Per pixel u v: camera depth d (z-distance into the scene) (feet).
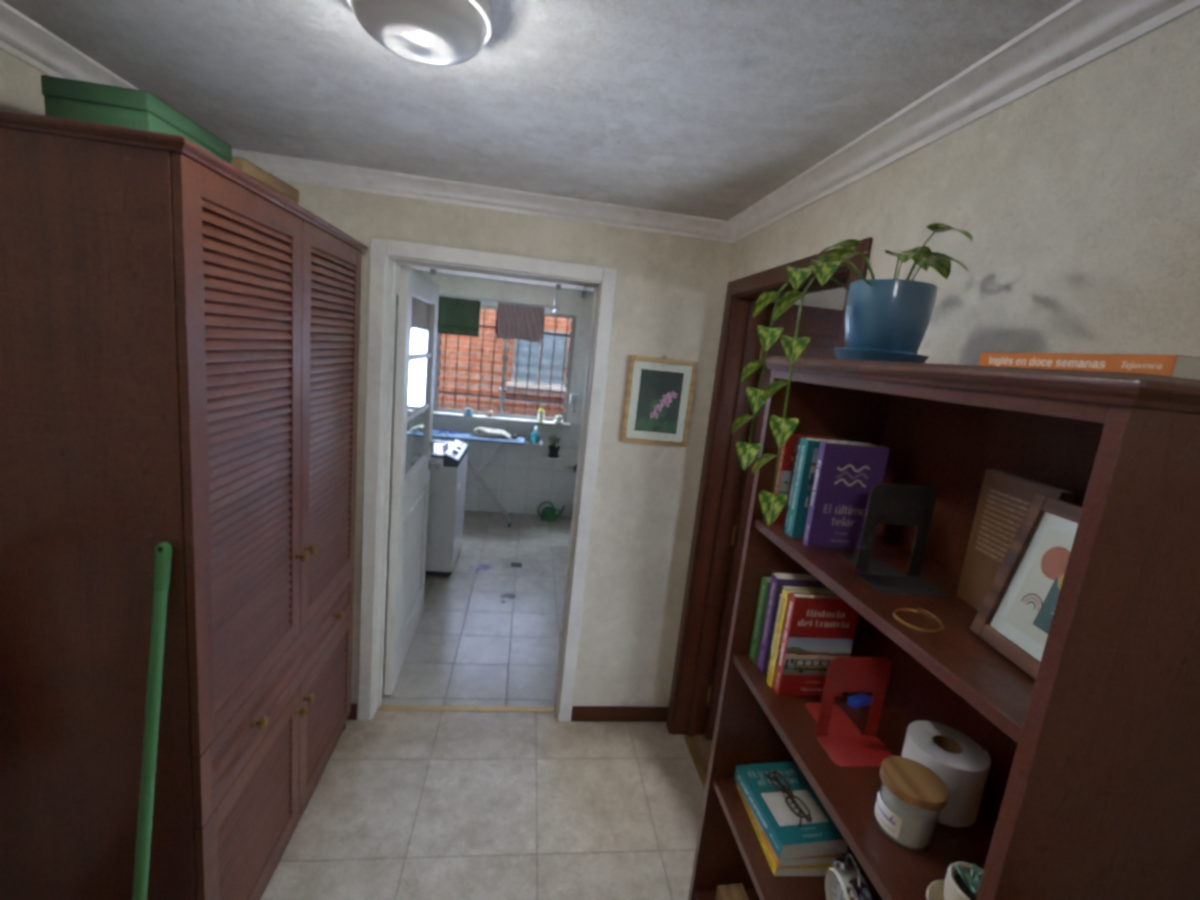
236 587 4.372
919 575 3.148
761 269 6.458
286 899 5.469
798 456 3.608
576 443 18.415
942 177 3.625
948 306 3.481
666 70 3.608
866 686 3.291
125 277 3.353
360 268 6.713
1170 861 1.891
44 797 3.909
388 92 4.392
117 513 3.607
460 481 13.372
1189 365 1.625
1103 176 2.577
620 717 8.615
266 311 4.518
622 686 8.559
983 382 1.978
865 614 2.645
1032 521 2.332
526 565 14.349
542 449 18.306
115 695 3.835
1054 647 1.683
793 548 3.392
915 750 2.837
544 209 7.022
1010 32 2.868
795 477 3.625
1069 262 2.709
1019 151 3.048
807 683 3.699
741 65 3.453
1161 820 1.847
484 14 3.054
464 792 6.982
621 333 7.508
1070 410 1.693
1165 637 1.697
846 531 3.478
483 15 3.062
